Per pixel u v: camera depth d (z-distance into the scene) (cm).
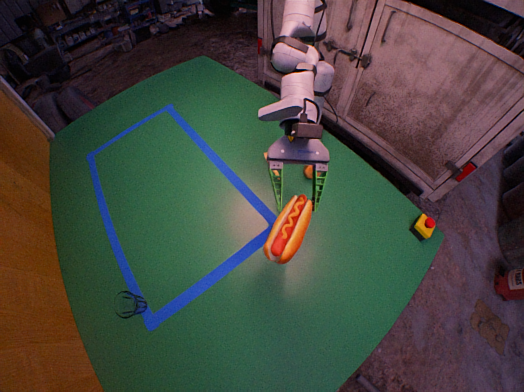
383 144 136.5
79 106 156.5
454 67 69.6
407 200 71.4
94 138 90.9
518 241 118.6
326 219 67.8
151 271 57.9
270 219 67.9
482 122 71.9
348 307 52.7
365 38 98.4
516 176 168.8
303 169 74.2
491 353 90.8
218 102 101.5
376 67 105.4
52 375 27.4
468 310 112.7
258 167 79.0
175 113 97.7
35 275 41.8
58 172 79.2
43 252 50.6
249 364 44.8
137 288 54.7
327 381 41.5
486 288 119.7
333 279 57.4
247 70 287.9
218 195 72.6
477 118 73.2
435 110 91.4
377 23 85.6
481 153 79.1
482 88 63.8
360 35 98.3
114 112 102.1
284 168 78.8
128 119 97.4
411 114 105.9
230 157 81.7
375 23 86.4
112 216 67.5
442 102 85.3
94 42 491.2
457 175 96.5
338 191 73.6
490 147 73.3
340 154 82.9
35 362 26.0
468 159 87.8
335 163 80.4
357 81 122.0
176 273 58.1
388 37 87.1
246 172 77.8
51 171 79.6
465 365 90.5
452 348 99.4
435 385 87.3
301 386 41.2
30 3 322.7
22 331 27.8
